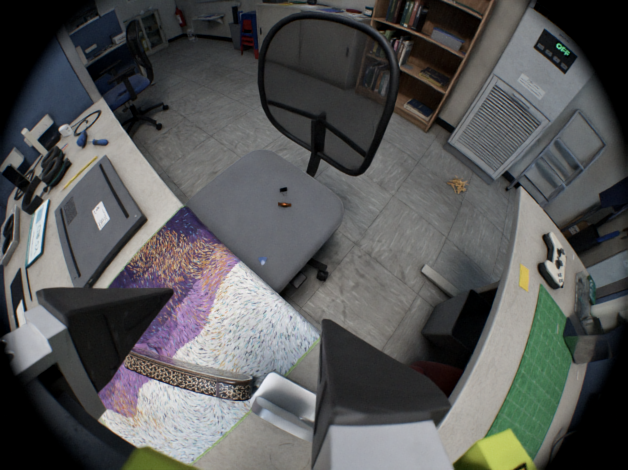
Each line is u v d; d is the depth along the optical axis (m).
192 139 1.426
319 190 0.731
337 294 1.046
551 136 0.944
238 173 0.740
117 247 0.303
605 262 0.709
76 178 0.378
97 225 0.308
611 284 0.276
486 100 1.014
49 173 0.322
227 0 1.760
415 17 0.931
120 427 0.183
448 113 1.572
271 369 0.266
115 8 0.908
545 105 0.697
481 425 0.223
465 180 1.451
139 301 0.067
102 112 0.510
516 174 1.428
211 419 0.224
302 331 0.290
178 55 2.290
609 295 0.272
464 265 1.152
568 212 1.134
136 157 0.408
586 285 0.346
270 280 0.598
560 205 1.183
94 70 1.301
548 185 1.202
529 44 0.516
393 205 1.283
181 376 0.213
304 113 0.601
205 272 0.315
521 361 0.268
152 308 0.077
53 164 0.347
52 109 0.379
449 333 0.712
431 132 1.659
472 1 0.667
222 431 0.218
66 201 0.324
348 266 1.108
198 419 0.221
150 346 0.255
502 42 0.768
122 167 0.395
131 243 0.323
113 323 0.052
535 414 0.209
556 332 0.287
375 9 1.023
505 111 0.958
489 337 0.294
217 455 0.199
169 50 2.468
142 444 0.180
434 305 1.044
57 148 0.370
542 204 1.352
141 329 0.067
